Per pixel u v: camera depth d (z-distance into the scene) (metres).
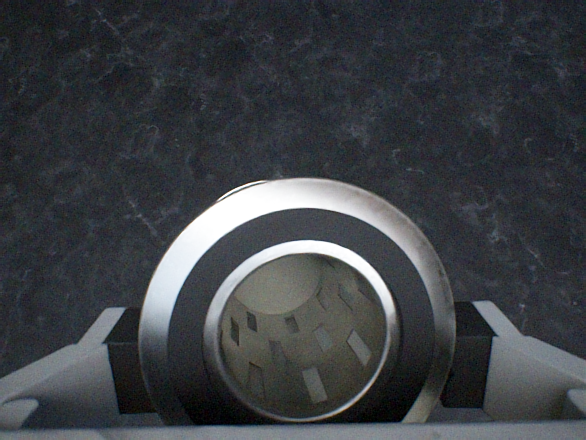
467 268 0.300
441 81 0.350
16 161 0.332
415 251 0.081
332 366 0.101
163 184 0.324
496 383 0.088
